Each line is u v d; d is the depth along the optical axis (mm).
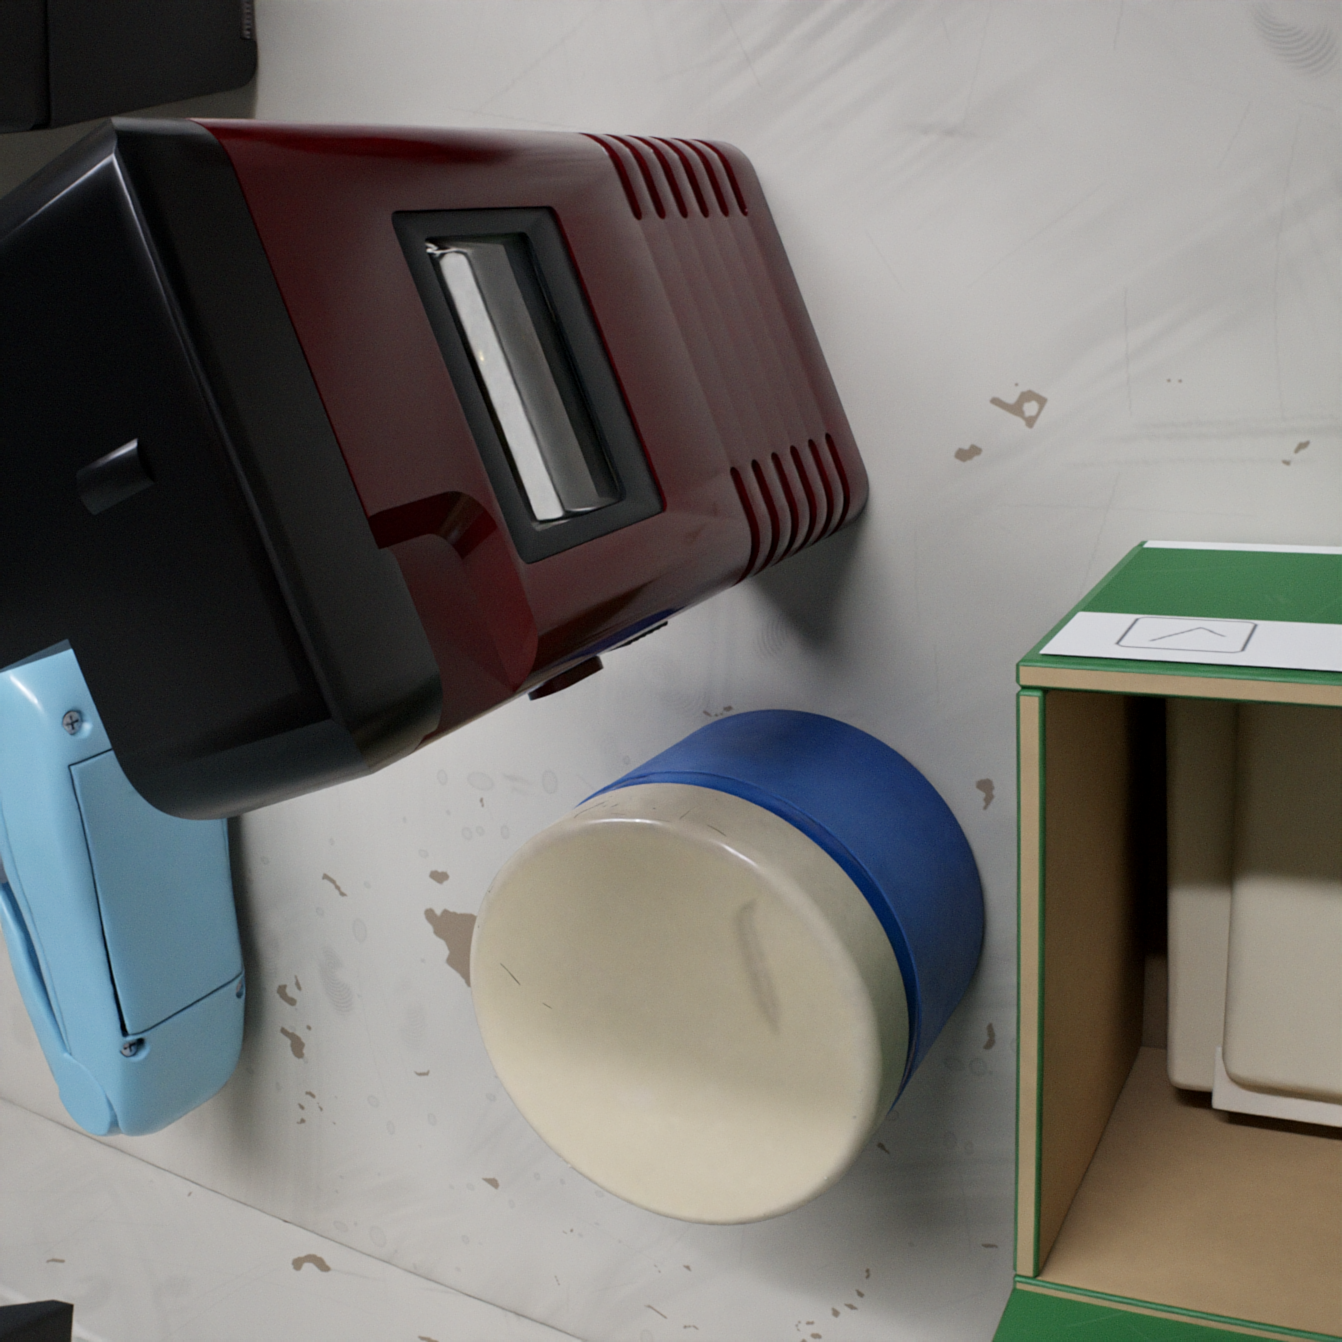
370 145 141
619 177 180
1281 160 182
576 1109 211
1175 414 196
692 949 195
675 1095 202
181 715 127
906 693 225
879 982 190
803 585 227
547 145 169
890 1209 251
